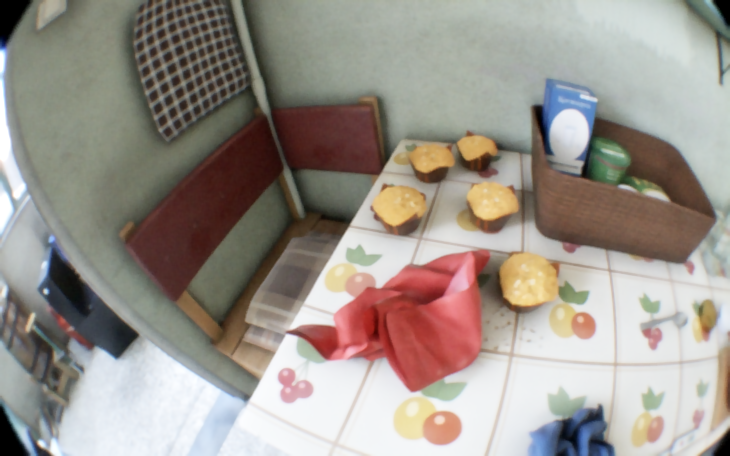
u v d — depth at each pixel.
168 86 0.442
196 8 0.423
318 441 0.268
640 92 0.370
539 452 0.178
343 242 0.484
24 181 0.232
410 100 0.638
